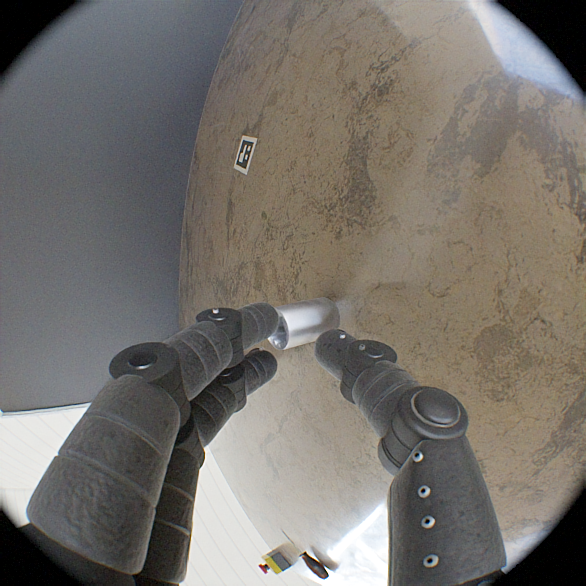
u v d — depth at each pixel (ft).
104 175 1.122
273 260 0.705
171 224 1.675
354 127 0.402
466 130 0.228
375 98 0.342
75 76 0.548
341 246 0.486
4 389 1.079
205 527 3.822
